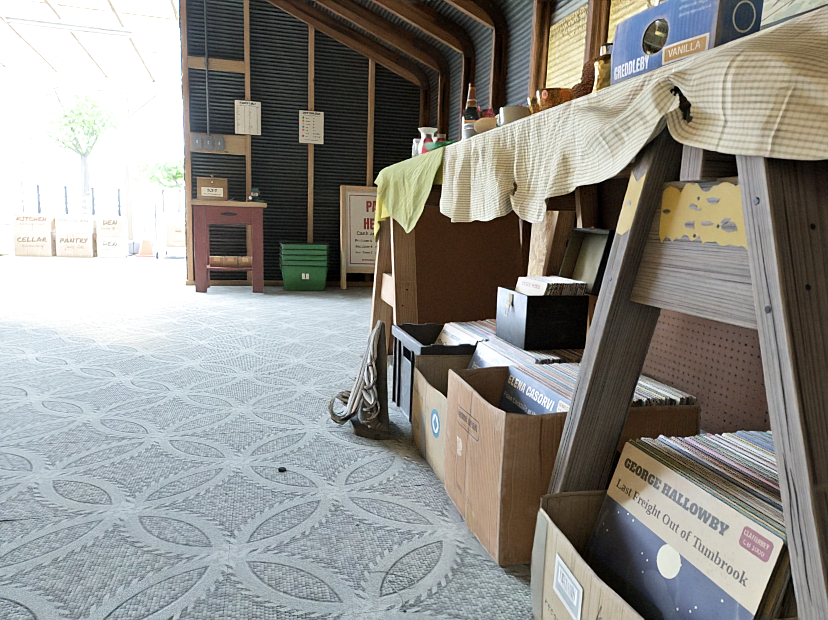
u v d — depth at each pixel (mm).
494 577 1143
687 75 715
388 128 5762
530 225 3526
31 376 2386
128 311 3960
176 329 3416
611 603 783
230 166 5470
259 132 5393
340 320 3897
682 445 984
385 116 5741
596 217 2592
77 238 7935
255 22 5342
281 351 2956
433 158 2066
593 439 1017
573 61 3143
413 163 2261
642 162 826
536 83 3406
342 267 5536
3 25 7290
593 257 1779
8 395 2142
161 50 7893
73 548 1199
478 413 1256
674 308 806
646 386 1334
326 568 1153
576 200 2611
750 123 639
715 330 1962
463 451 1341
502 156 1520
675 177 829
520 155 1425
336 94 5601
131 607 1028
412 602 1061
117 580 1101
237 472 1564
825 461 589
